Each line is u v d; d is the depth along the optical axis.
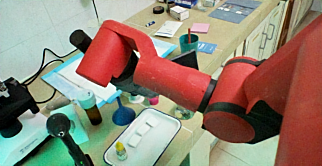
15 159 0.601
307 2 2.501
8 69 0.880
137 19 1.234
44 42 0.952
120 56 0.446
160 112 0.706
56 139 0.691
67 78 0.890
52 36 0.969
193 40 0.891
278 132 0.310
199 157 0.975
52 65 0.991
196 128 0.673
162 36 1.074
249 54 1.453
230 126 0.337
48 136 0.668
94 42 0.431
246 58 0.387
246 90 0.336
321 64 0.089
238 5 1.221
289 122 0.090
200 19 1.159
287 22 2.218
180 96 0.396
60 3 0.946
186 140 0.644
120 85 0.506
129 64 0.486
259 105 0.309
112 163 0.594
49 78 0.913
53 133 0.478
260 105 0.309
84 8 1.039
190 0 1.322
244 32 1.075
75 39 0.445
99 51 0.421
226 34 1.029
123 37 0.439
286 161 0.071
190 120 0.692
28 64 0.932
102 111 0.757
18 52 0.887
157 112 0.708
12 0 0.810
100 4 1.097
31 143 0.624
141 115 0.709
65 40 1.022
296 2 2.160
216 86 0.382
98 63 0.418
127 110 0.710
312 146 0.066
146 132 0.673
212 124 0.354
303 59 0.102
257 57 1.640
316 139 0.066
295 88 0.095
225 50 0.968
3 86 0.542
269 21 1.541
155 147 0.633
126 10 1.237
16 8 0.829
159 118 0.706
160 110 0.734
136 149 0.634
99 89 0.822
